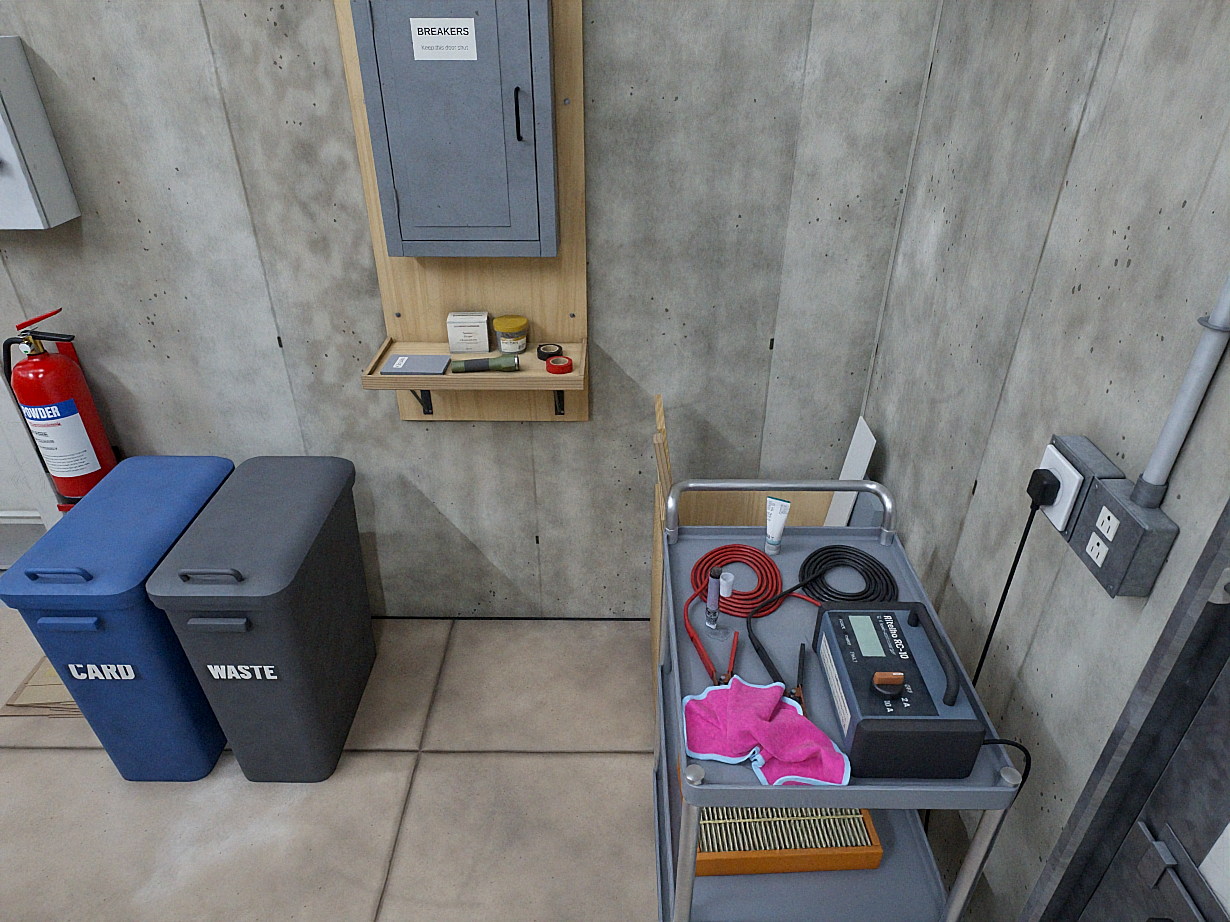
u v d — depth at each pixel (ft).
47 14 5.139
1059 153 3.655
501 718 6.792
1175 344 2.890
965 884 3.482
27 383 5.951
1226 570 2.202
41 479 6.997
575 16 5.062
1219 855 2.351
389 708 6.886
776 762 3.282
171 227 5.862
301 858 5.705
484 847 5.777
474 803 6.088
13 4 5.111
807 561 4.422
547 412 6.582
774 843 4.031
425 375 5.616
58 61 5.284
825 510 6.868
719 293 6.089
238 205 5.772
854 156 5.553
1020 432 3.996
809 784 3.127
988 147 4.357
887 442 5.959
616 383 6.504
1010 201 4.109
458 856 5.718
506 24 4.813
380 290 6.040
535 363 5.904
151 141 5.545
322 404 6.633
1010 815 4.078
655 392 6.544
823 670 3.651
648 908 5.396
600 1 5.071
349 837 5.845
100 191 5.729
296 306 6.178
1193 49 2.806
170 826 5.921
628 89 5.341
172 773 6.188
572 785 6.224
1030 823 3.882
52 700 6.877
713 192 5.692
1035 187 3.864
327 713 6.098
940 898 3.867
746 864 3.937
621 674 7.225
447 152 5.201
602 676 7.205
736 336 6.275
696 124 5.452
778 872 3.987
